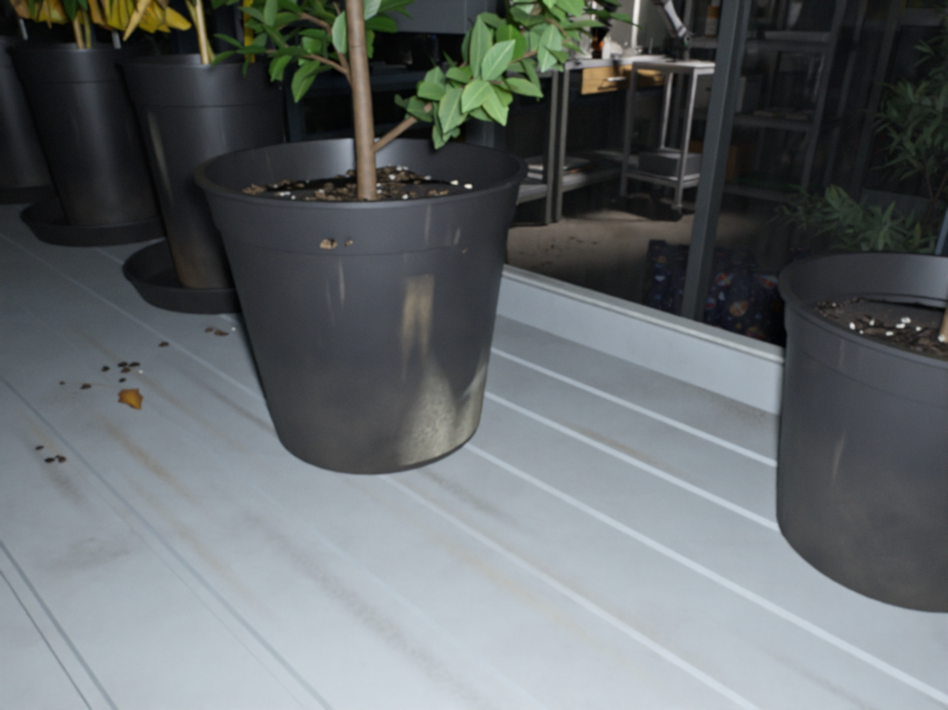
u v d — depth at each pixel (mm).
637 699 329
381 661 347
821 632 367
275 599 382
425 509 458
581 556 415
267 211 391
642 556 415
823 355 353
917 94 1510
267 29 473
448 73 358
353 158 562
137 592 386
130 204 965
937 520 346
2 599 380
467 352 469
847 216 1422
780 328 2376
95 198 943
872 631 366
